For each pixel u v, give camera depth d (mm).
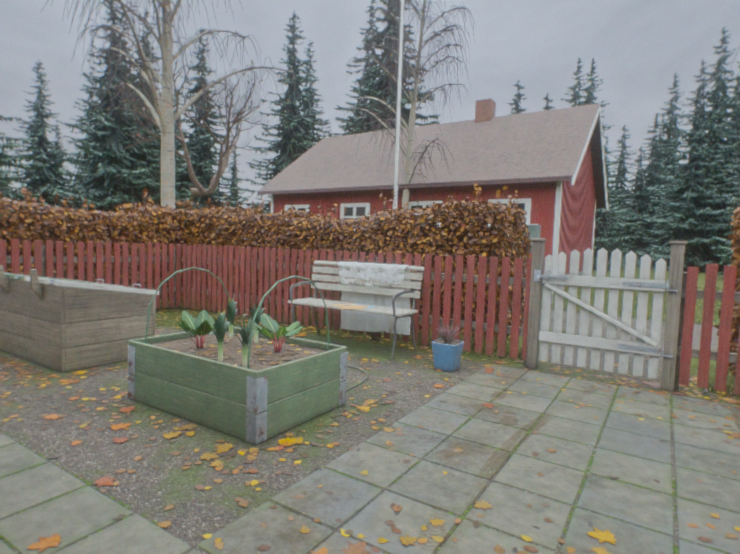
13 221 5641
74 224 6259
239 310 6872
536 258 4133
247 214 7079
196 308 7175
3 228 5768
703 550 1662
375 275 4876
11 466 2099
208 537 1640
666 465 2330
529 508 1897
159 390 2858
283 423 2577
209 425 2608
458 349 3981
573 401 3286
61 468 2098
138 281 7031
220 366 2539
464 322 4536
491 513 1852
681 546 1680
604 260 3876
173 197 9643
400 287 4727
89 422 2624
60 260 5568
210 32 10309
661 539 1717
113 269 6696
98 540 1606
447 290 4620
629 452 2466
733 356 3424
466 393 3386
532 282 4160
